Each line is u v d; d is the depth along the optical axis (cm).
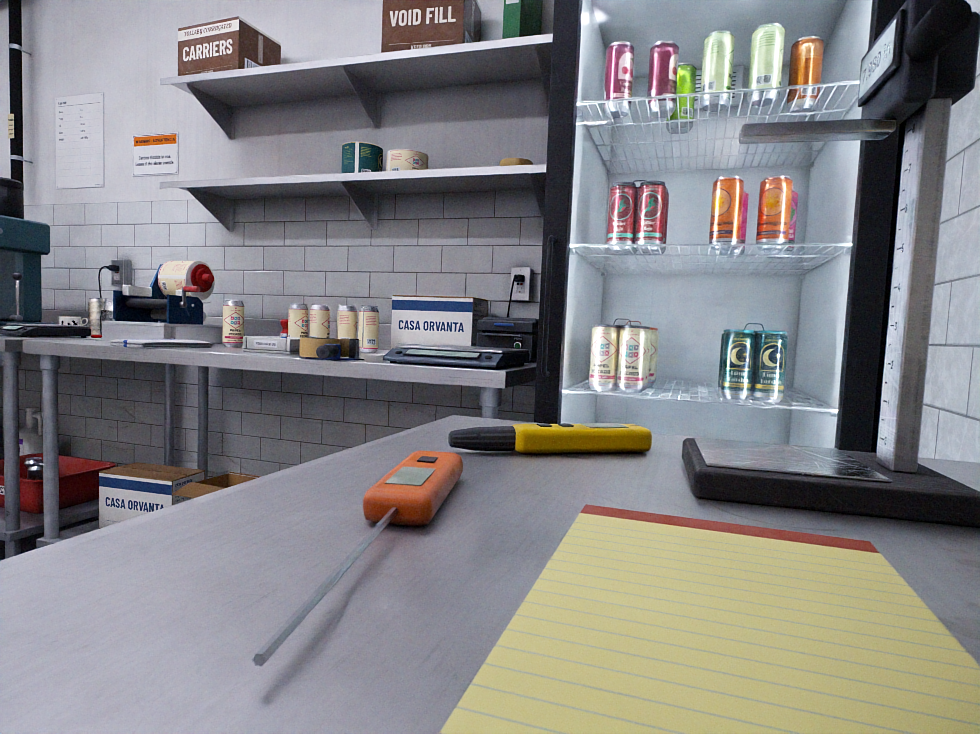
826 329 144.8
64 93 284.4
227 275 260.6
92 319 255.6
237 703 15.0
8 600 19.8
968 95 93.5
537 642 17.2
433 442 50.2
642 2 150.9
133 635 18.0
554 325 137.7
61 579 21.5
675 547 25.4
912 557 27.5
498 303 222.9
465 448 46.1
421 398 234.8
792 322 184.9
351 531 27.8
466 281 226.4
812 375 157.6
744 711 14.4
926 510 32.8
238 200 256.7
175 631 18.3
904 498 33.1
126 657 16.8
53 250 292.0
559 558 23.6
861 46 129.3
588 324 178.8
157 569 22.7
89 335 232.3
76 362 291.2
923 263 36.2
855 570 23.7
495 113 219.4
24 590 20.5
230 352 172.2
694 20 158.4
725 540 26.6
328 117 241.0
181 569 22.8
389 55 198.9
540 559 25.3
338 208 241.8
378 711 14.9
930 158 35.8
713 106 140.3
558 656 16.5
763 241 135.3
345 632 18.7
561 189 135.6
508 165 197.0
